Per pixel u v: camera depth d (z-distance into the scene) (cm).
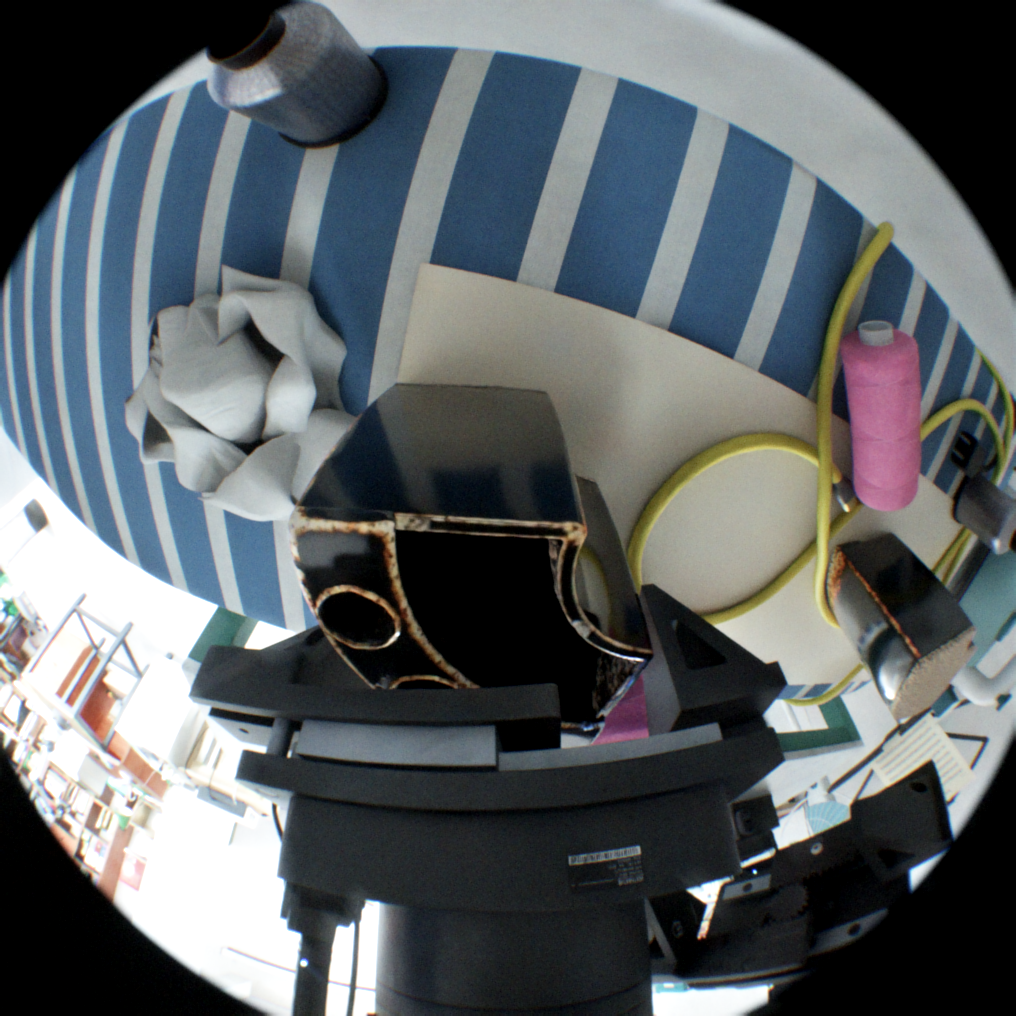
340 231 13.0
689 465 17.8
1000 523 13.9
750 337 15.1
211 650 8.3
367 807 5.8
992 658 55.4
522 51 15.1
